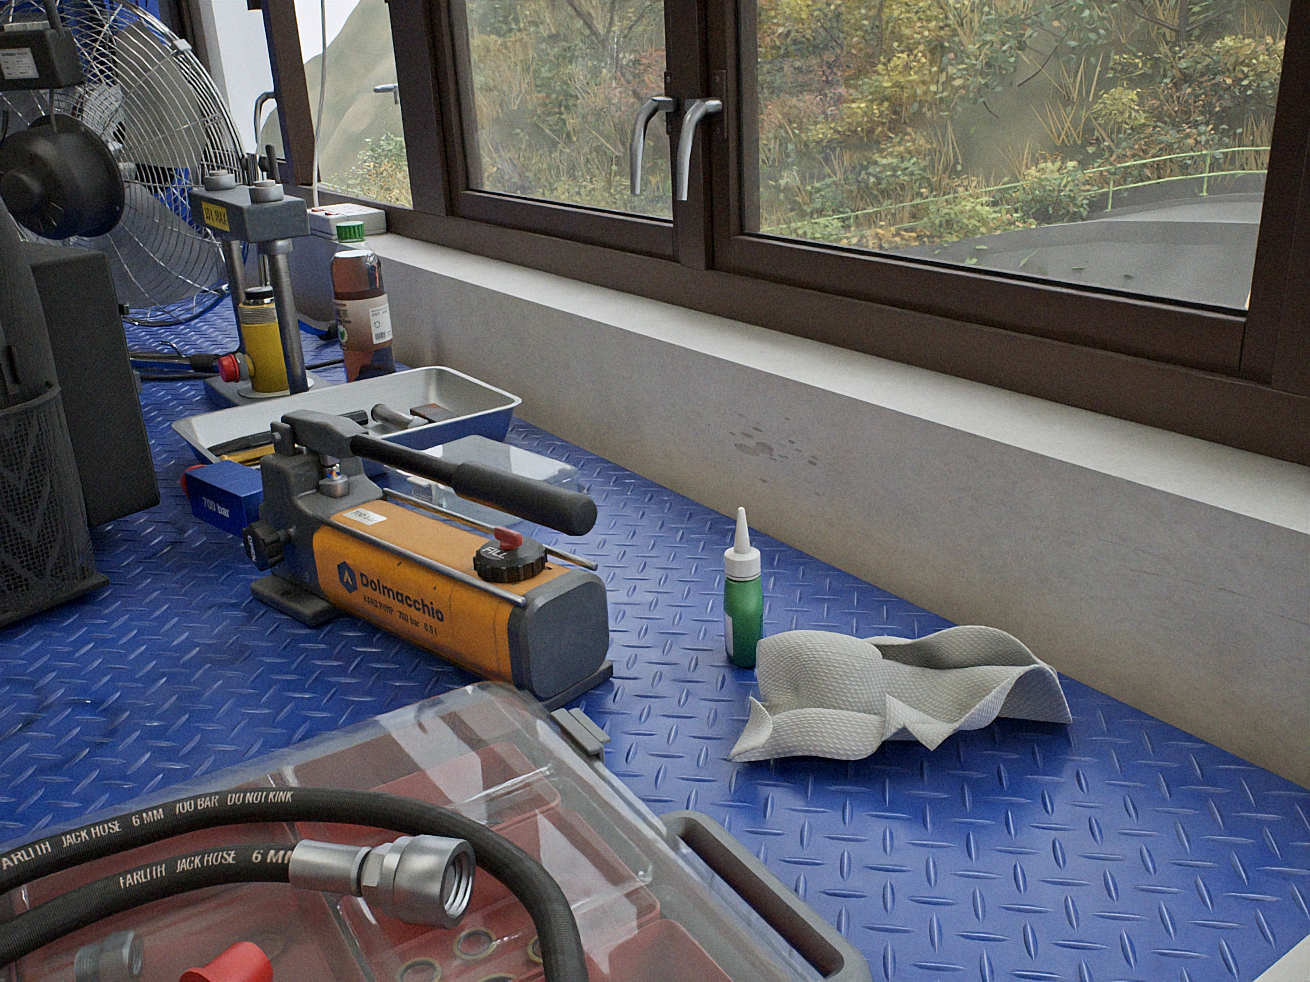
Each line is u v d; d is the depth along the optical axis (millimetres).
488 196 1598
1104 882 570
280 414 1284
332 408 1316
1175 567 714
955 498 853
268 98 2195
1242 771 648
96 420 986
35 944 463
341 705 760
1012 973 518
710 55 1133
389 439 1149
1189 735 683
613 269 1351
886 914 557
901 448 887
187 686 792
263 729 736
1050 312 879
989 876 577
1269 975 508
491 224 1600
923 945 537
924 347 977
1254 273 743
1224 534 681
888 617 837
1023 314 900
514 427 1298
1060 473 769
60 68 1477
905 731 662
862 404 911
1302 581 649
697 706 738
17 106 1642
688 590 893
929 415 866
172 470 1217
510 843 494
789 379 977
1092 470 747
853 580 896
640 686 764
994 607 847
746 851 548
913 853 597
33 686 804
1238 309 771
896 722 650
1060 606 796
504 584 729
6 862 490
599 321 1211
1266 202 726
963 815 624
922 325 973
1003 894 566
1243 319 761
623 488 1104
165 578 962
